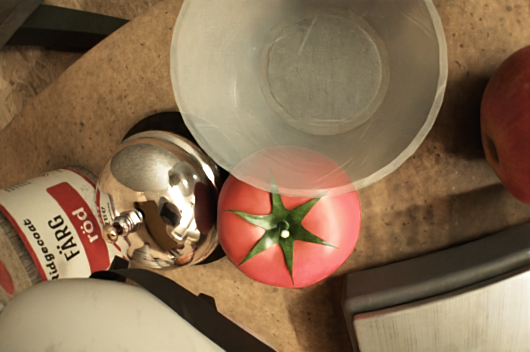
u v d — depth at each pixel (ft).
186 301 0.191
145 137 0.486
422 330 0.401
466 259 0.424
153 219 0.435
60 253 0.450
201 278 0.620
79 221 0.515
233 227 0.410
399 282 0.442
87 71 0.575
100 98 0.581
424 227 0.506
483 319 0.377
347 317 0.455
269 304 0.601
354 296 0.451
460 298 0.379
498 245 0.417
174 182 0.441
